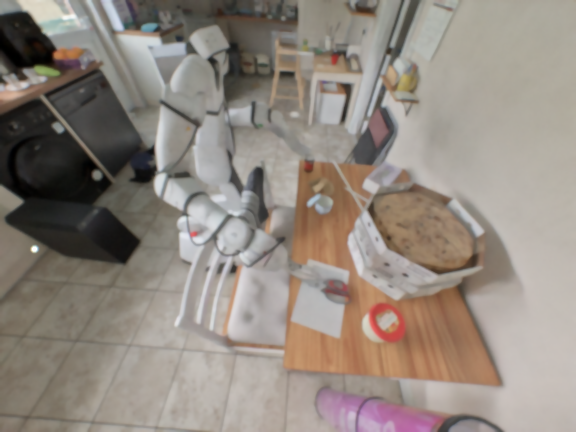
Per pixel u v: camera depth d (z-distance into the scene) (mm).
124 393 1121
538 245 599
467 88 908
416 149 1264
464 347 709
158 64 2196
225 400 1124
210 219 600
